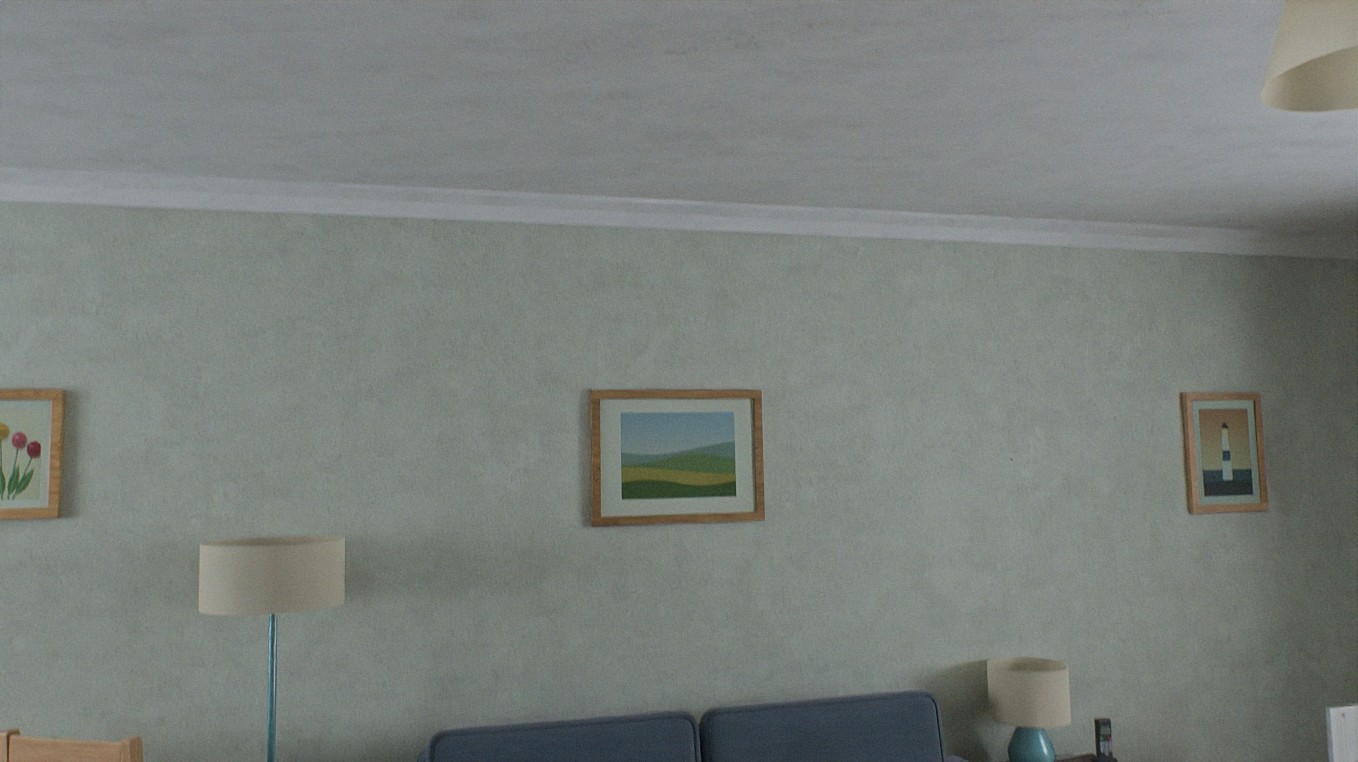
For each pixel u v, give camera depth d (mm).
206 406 2763
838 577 3188
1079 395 3480
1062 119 2413
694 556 3075
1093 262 3548
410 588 2854
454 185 2883
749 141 2538
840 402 3248
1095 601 3419
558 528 2977
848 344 3275
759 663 3095
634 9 1789
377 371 2888
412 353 2918
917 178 2900
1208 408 3597
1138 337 3566
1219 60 2066
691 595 3061
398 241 2939
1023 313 3454
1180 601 3506
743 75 2104
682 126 2416
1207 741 3480
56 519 2642
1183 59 2058
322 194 2850
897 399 3301
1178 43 1977
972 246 3428
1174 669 3473
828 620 3166
